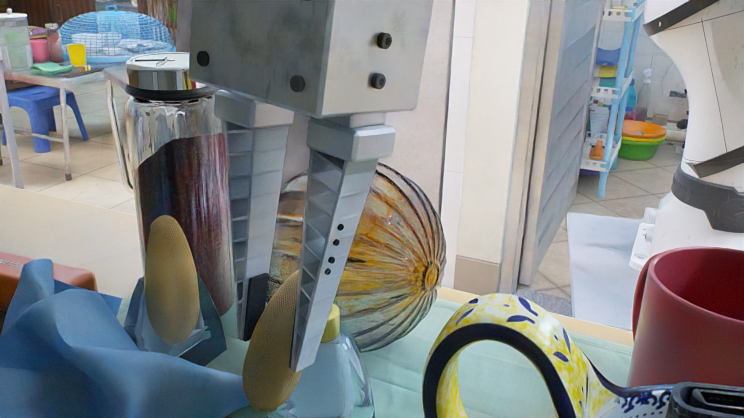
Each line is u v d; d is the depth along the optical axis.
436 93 2.108
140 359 0.314
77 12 4.726
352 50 0.241
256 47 0.250
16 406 0.314
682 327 0.307
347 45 0.238
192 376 0.330
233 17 0.255
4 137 3.509
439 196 2.222
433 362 0.242
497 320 0.228
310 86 0.237
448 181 2.098
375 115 0.264
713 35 0.761
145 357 0.317
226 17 0.258
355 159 0.254
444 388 0.248
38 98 3.405
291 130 1.692
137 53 3.450
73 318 0.341
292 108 0.244
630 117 3.719
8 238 0.578
